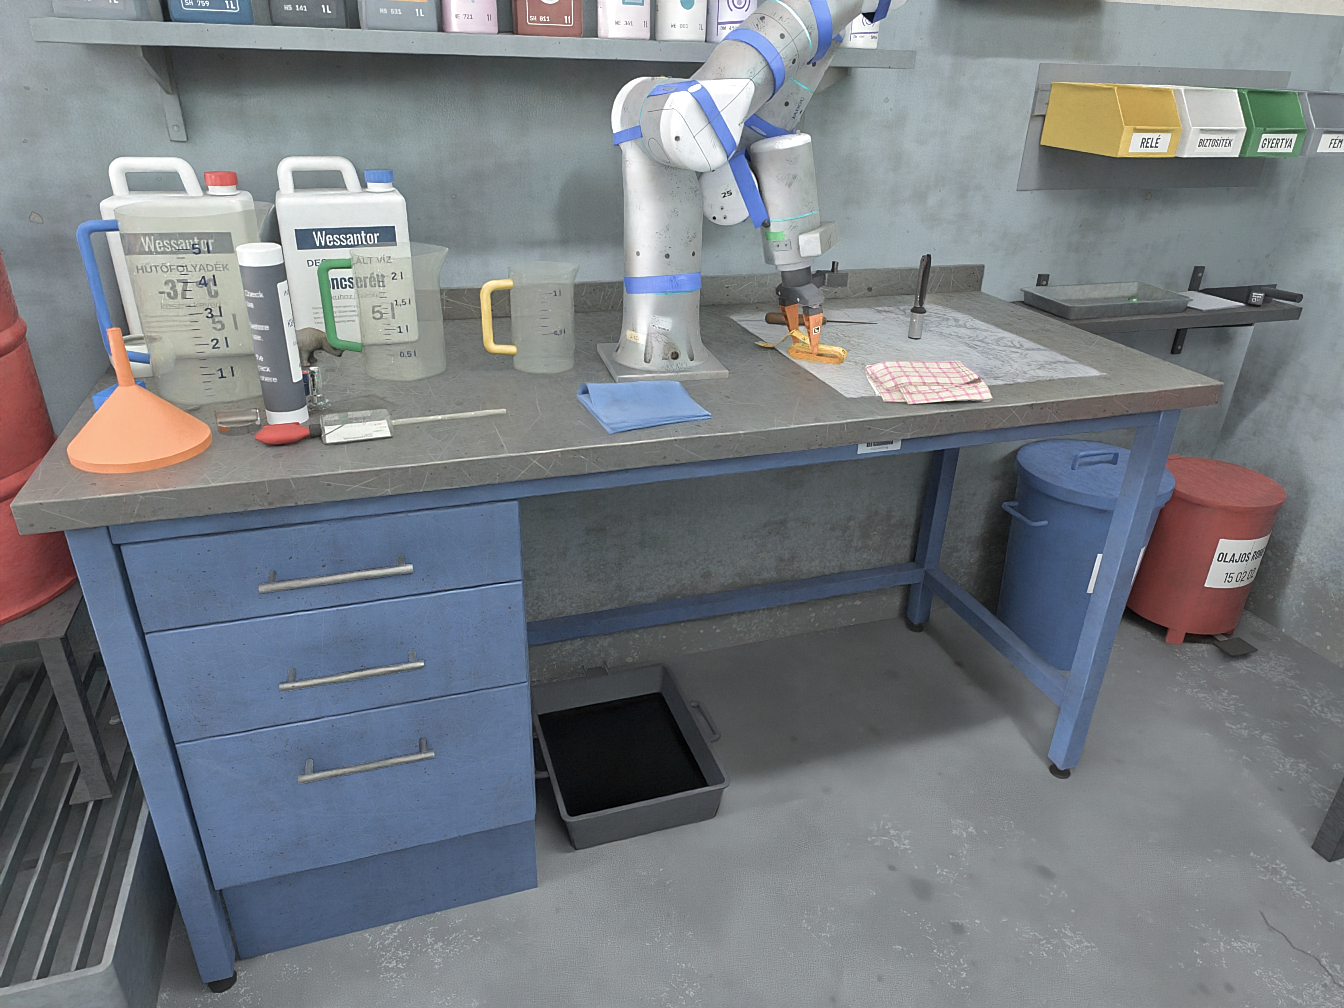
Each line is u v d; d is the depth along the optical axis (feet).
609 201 5.773
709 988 4.850
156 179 4.942
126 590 3.708
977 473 7.750
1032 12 6.136
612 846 5.704
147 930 4.449
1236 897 5.487
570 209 5.716
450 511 4.001
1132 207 7.084
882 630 7.973
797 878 5.521
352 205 4.803
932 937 5.174
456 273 5.661
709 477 6.902
